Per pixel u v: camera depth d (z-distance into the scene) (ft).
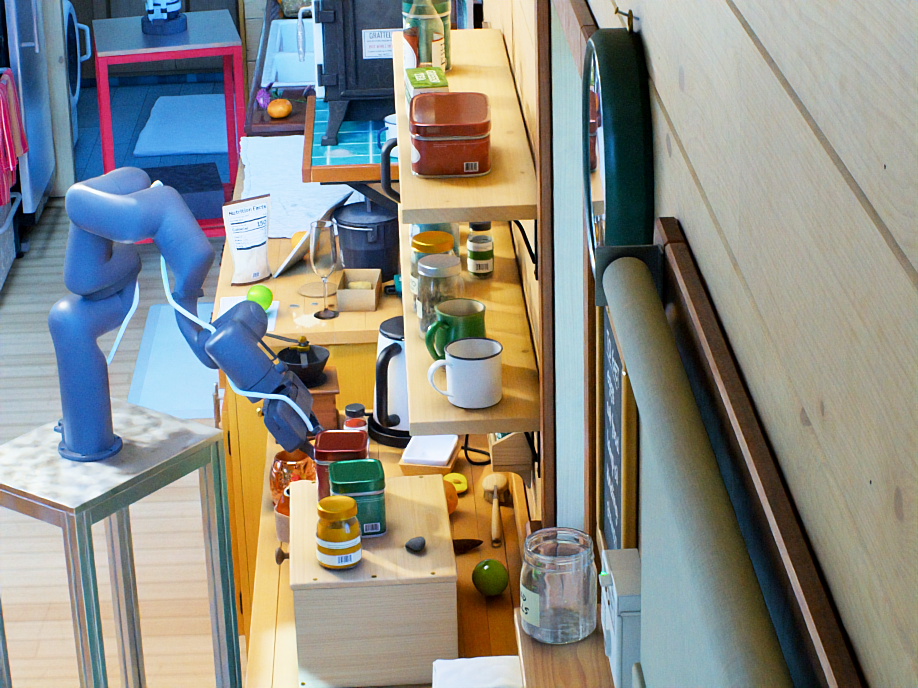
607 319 7.462
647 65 6.267
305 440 12.629
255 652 11.778
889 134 3.251
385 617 11.277
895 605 3.330
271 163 20.127
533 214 10.573
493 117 11.940
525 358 11.661
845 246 3.618
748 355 4.667
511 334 11.980
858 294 3.530
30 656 17.737
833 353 3.754
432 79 11.714
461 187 10.822
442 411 11.048
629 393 6.817
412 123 10.920
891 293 3.291
